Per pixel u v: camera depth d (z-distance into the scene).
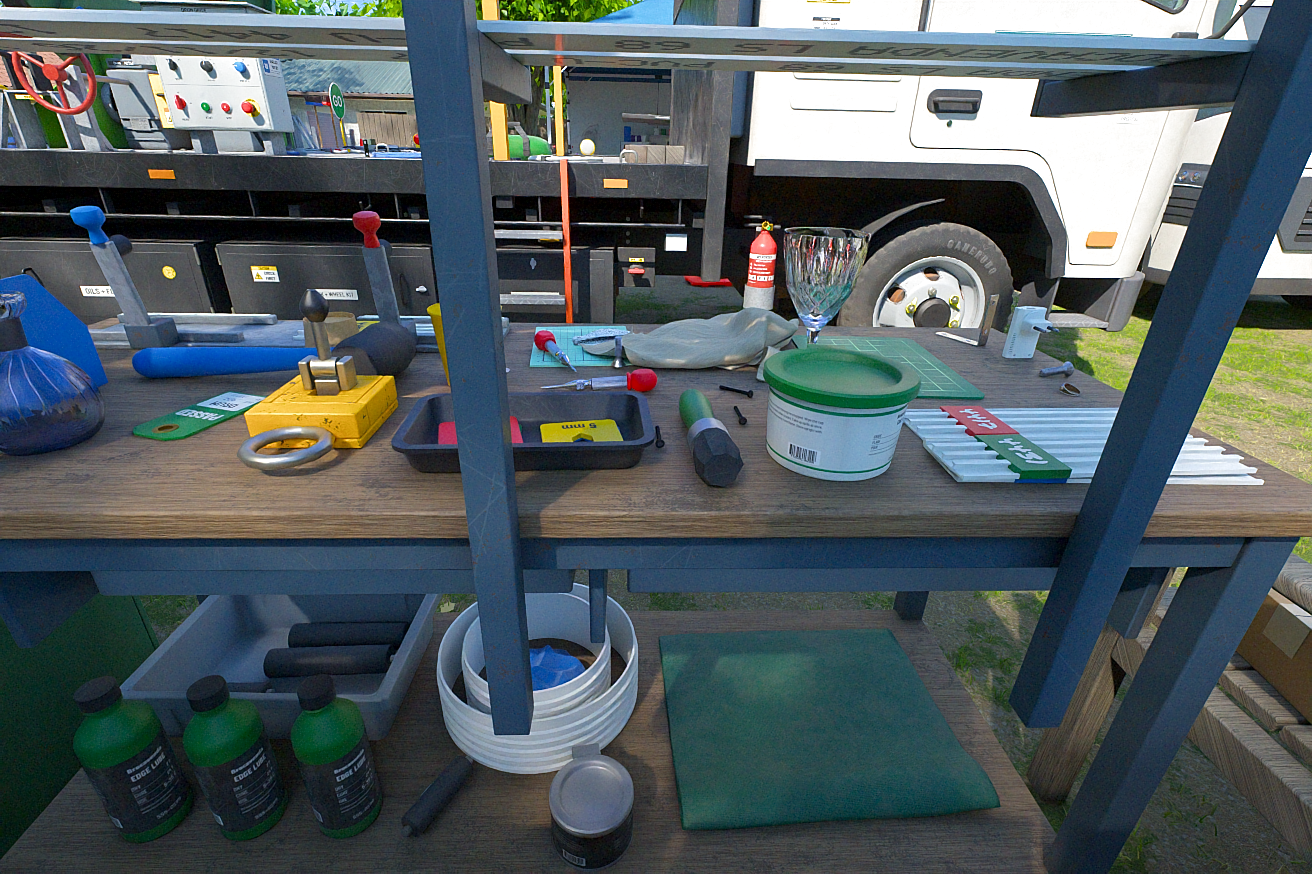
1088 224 2.580
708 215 2.410
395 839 0.763
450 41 0.303
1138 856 1.025
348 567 0.491
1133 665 0.913
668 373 0.746
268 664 0.961
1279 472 0.542
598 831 0.703
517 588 0.454
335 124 9.658
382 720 0.869
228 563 0.485
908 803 0.801
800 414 0.495
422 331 0.833
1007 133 2.419
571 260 2.540
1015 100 2.370
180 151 2.641
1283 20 0.327
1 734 0.864
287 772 0.841
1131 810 0.653
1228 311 0.377
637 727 0.918
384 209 3.078
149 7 2.087
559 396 0.591
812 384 0.485
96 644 1.019
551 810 0.727
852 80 2.322
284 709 0.835
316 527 0.456
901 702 0.961
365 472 0.507
